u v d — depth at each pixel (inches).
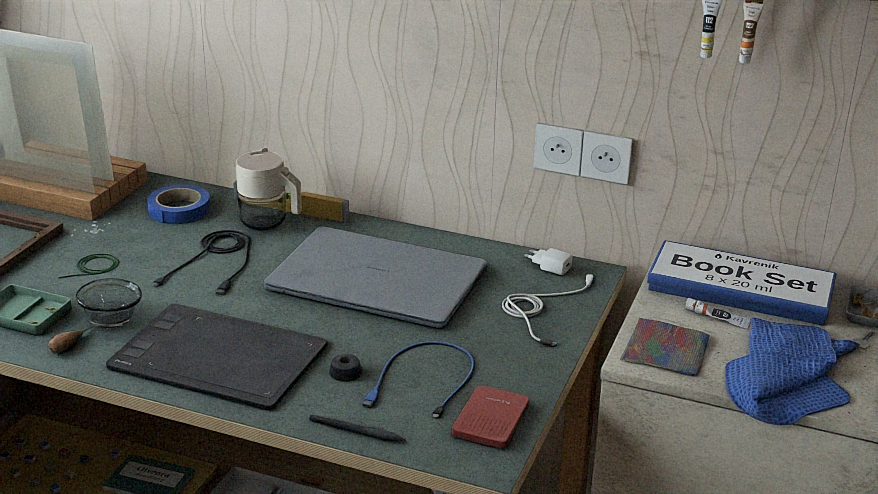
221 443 101.95
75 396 107.22
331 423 67.99
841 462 68.05
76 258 83.88
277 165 85.67
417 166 87.97
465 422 67.83
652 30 77.29
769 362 70.24
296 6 85.66
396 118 86.81
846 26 72.97
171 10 89.53
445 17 81.97
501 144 84.74
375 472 66.30
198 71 91.08
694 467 71.73
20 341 74.93
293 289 79.65
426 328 77.16
